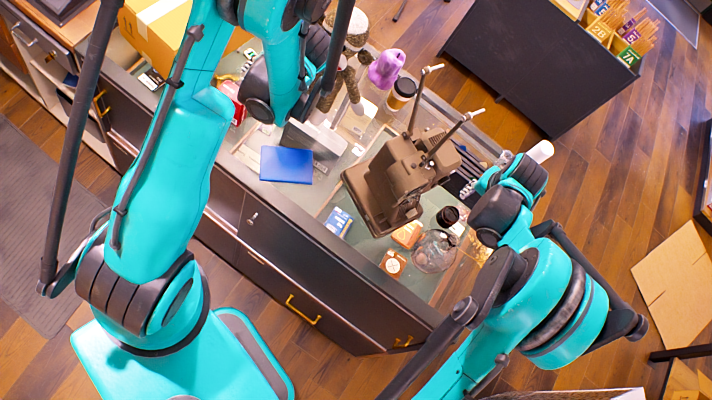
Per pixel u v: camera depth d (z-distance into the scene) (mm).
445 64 2759
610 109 3092
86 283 453
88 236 483
